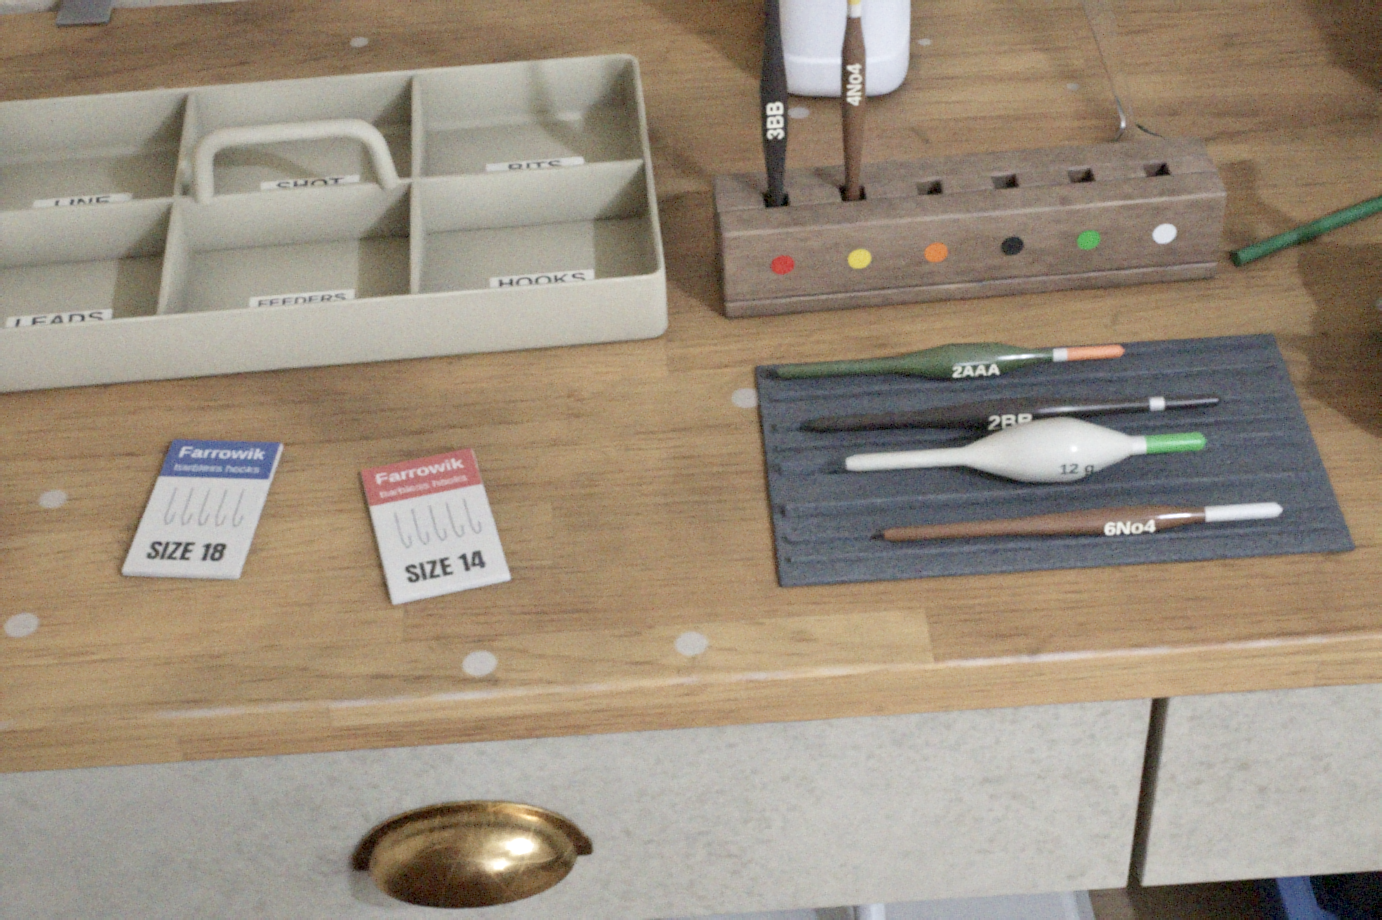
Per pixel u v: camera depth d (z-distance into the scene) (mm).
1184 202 1066
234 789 960
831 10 1186
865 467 979
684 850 1004
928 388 1037
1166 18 1277
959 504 980
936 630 931
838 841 1006
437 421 1039
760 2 1304
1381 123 1193
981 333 1074
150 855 985
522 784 968
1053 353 1039
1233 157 1174
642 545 974
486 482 1007
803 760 969
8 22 1315
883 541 966
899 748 967
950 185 1077
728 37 1277
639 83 1174
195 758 928
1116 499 981
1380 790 1004
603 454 1018
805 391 1036
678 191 1168
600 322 1066
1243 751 982
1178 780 992
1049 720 961
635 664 922
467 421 1038
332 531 987
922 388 1036
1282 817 1013
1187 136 1190
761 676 917
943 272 1080
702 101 1229
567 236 1135
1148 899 1572
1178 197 1065
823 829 1000
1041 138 1193
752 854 1008
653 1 1309
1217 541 960
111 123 1193
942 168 1087
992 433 1011
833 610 941
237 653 934
